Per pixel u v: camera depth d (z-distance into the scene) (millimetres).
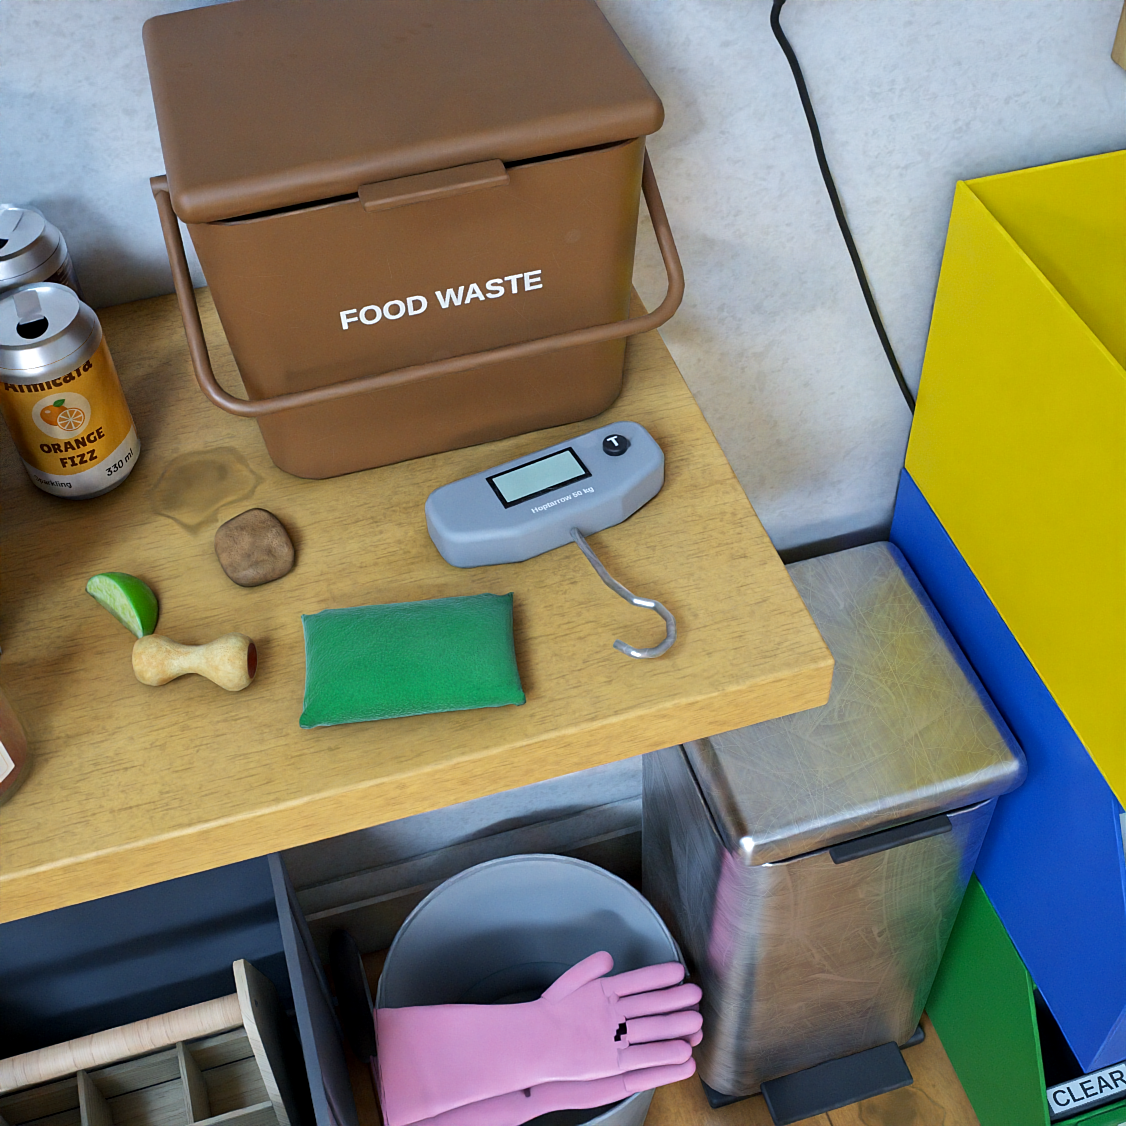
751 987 1269
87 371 756
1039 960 1217
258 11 762
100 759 696
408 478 818
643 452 785
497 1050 1253
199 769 690
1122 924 1058
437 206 693
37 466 790
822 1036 1398
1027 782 1161
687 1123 1467
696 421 840
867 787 1100
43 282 766
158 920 1338
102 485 805
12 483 828
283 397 727
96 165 865
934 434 1180
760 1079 1434
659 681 714
